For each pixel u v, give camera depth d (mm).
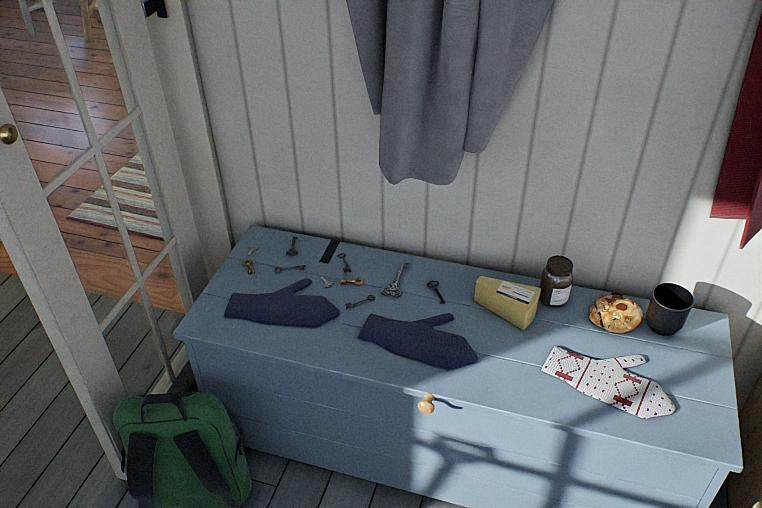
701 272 1521
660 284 1477
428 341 1474
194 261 1849
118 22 1372
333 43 1434
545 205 1532
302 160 1659
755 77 1204
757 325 1567
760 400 1595
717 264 1496
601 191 1467
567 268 1499
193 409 1442
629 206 1470
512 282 1531
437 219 1650
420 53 1215
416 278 1637
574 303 1565
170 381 1856
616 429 1309
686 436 1294
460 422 1436
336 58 1454
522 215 1568
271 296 1588
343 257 1693
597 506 1480
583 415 1334
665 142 1354
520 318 1488
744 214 1392
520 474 1490
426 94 1296
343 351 1468
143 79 1484
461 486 1591
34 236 1257
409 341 1474
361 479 1749
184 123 1670
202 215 1858
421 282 1626
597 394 1363
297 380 1517
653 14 1210
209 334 1512
